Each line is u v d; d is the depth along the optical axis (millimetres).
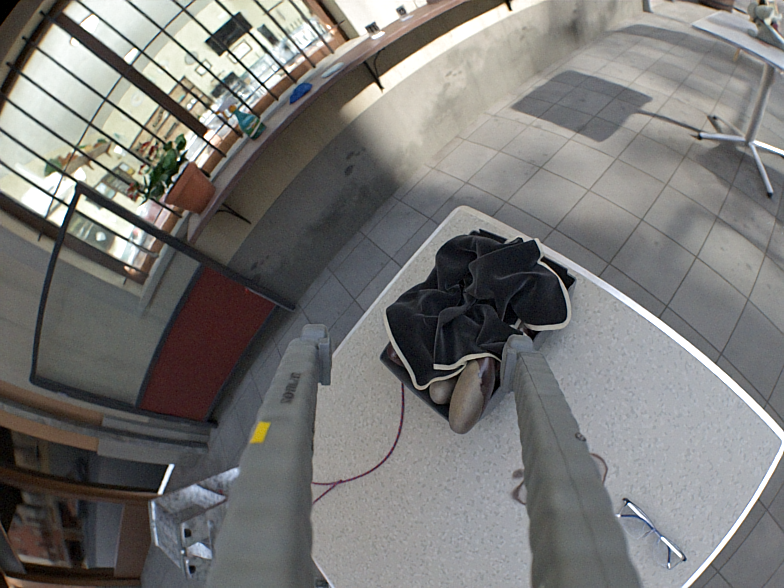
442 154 1708
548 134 1434
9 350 434
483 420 422
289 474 94
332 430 522
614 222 1142
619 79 1358
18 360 501
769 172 793
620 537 71
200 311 1305
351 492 469
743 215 858
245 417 1735
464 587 349
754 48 306
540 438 133
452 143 1710
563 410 160
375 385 512
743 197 867
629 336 370
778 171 760
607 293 400
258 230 1352
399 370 429
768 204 789
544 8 1227
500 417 413
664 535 267
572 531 76
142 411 1279
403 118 1435
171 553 644
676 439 302
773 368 681
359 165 1489
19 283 422
